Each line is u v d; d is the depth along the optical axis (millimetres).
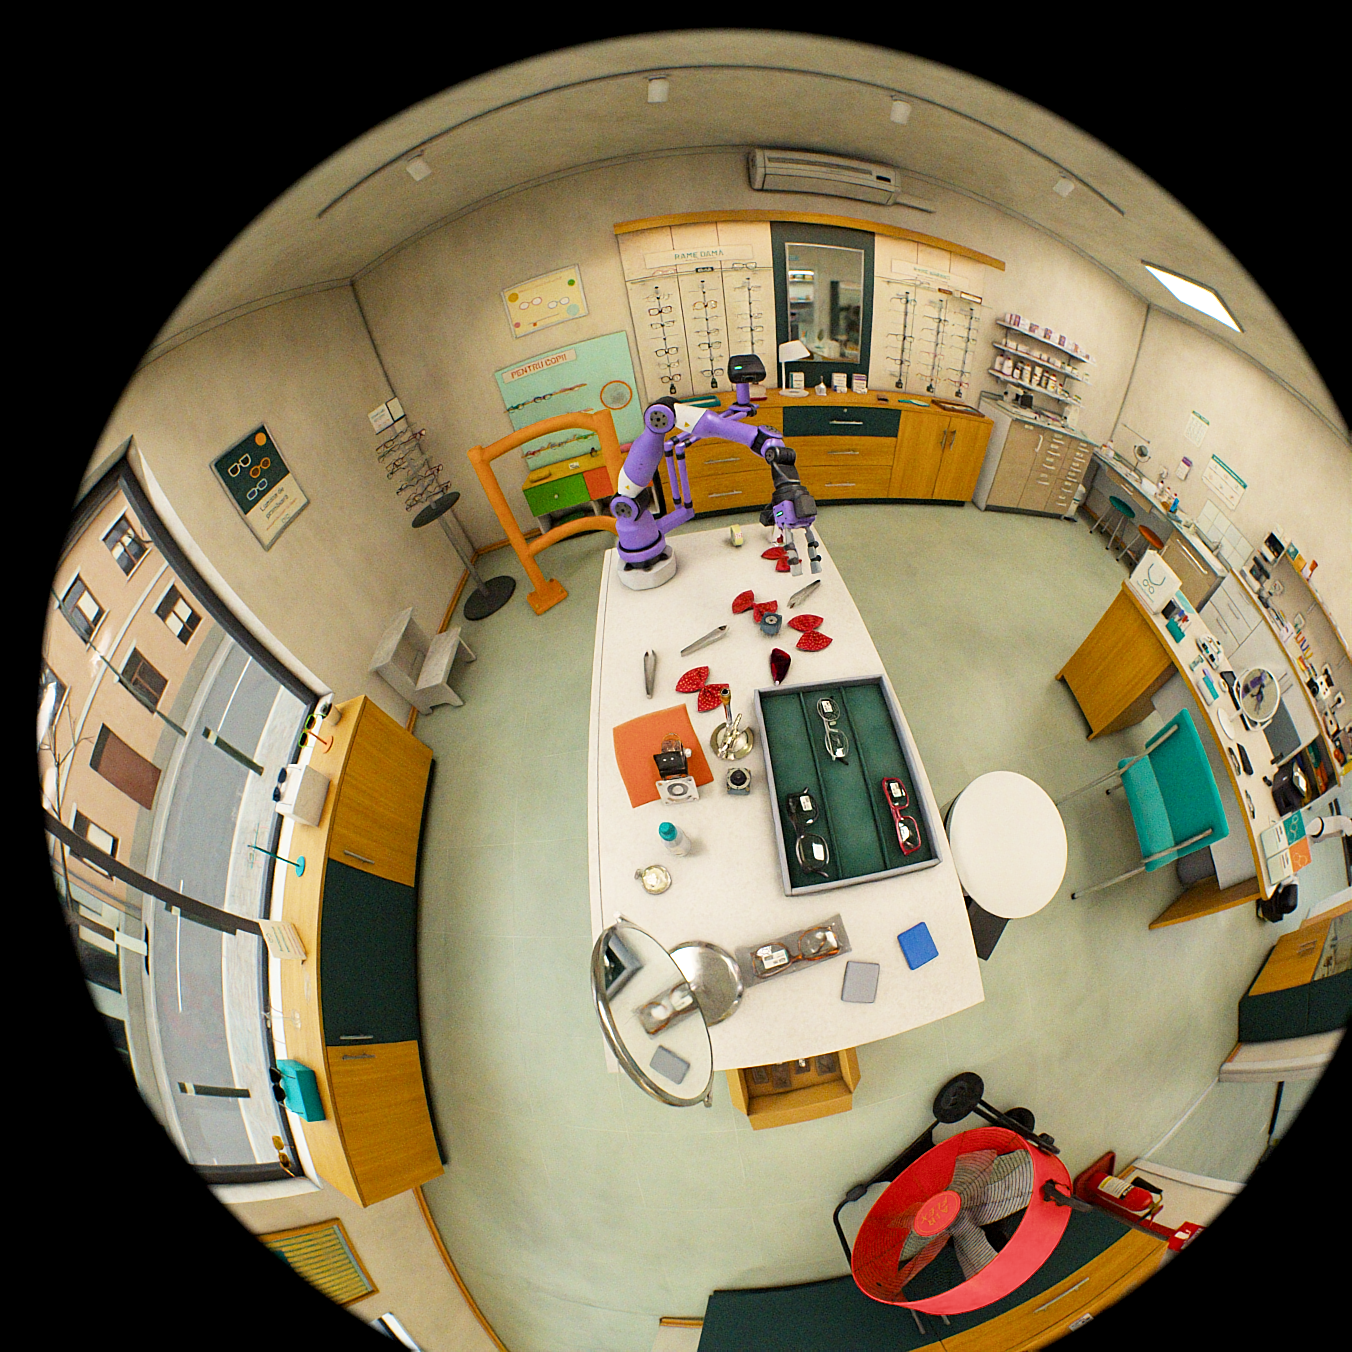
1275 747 601
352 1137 386
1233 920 746
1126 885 1110
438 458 1918
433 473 1473
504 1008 1158
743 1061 441
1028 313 1200
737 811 638
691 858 605
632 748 709
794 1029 461
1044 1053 856
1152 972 856
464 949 1277
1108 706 1322
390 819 1283
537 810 1581
